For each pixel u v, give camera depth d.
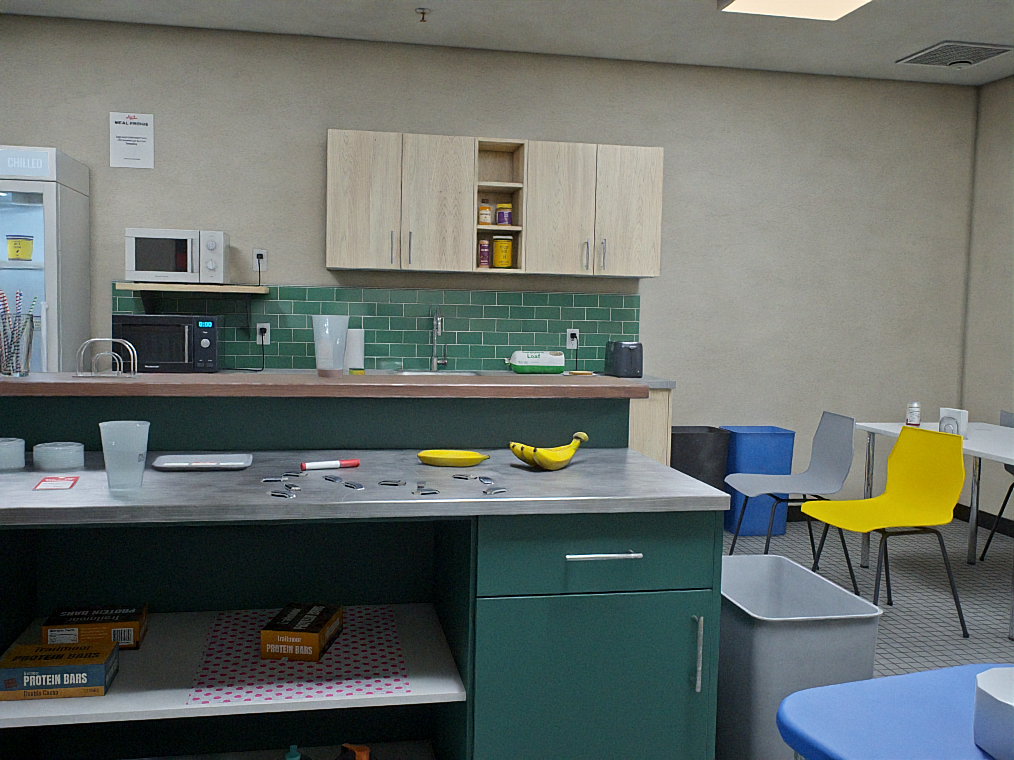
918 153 5.813
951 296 5.929
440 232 4.960
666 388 4.957
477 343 5.367
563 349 5.466
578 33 4.921
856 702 0.331
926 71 5.527
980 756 0.292
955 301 5.937
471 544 1.885
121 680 1.941
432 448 2.478
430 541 2.496
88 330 4.930
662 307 5.572
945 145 5.844
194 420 2.359
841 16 4.392
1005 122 5.625
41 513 1.685
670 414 5.014
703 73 5.513
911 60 5.252
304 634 2.057
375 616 2.373
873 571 4.735
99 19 4.860
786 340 5.738
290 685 1.932
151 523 1.765
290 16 4.738
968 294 5.934
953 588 3.771
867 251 5.796
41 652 1.910
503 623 1.889
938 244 5.885
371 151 4.862
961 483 3.733
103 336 4.993
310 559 2.439
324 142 5.135
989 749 0.293
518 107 5.322
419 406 2.464
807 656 2.055
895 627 3.889
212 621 2.309
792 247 5.700
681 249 5.568
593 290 5.484
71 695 1.851
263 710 1.845
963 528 5.750
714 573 1.974
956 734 0.308
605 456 2.410
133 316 4.591
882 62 5.352
